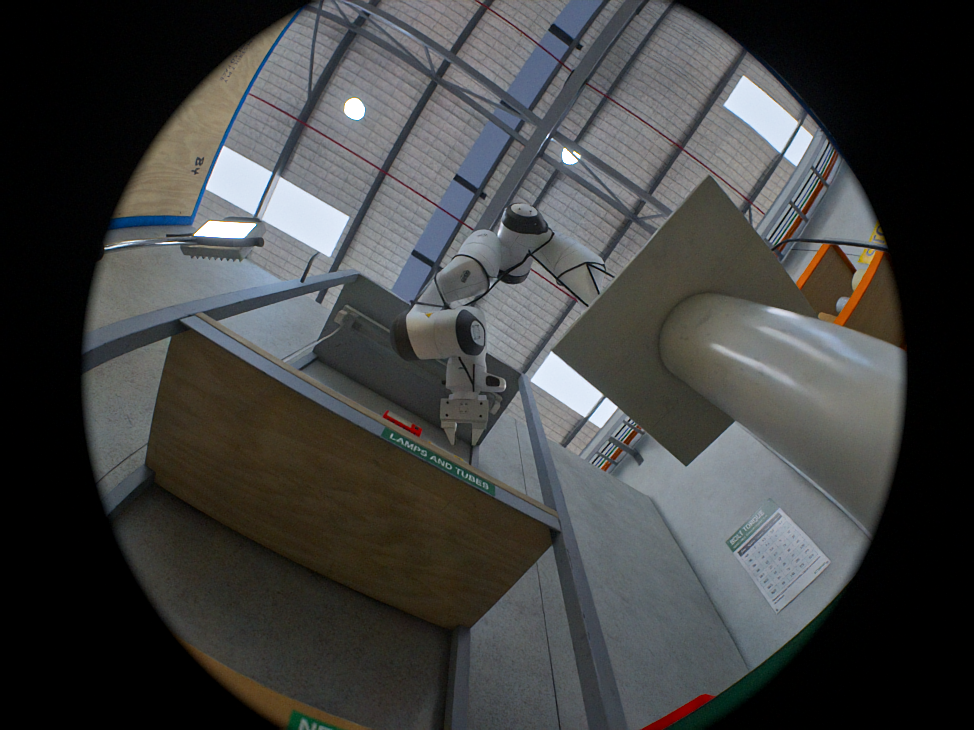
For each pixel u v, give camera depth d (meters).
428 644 0.667
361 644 0.595
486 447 1.519
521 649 0.773
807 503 1.337
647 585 1.305
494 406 1.279
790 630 1.102
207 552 0.563
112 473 0.539
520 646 0.779
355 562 0.640
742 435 1.830
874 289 1.108
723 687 0.982
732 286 0.516
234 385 0.519
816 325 0.308
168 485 0.584
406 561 0.638
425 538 0.620
